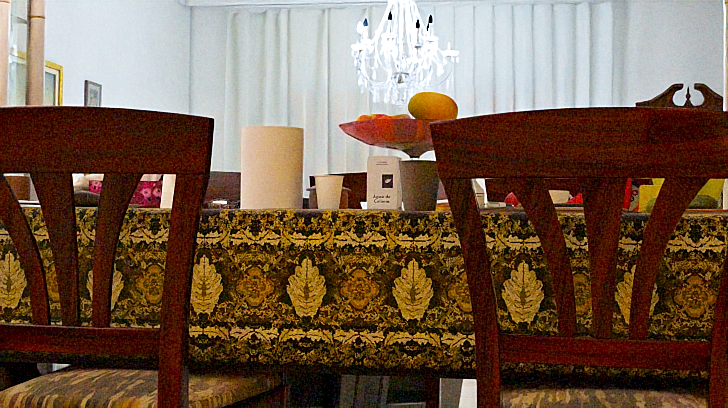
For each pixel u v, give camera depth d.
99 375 1.700
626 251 1.612
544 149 1.399
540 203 1.438
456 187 1.470
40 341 1.534
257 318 1.707
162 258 1.737
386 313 1.672
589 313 1.620
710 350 1.421
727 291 1.400
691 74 9.137
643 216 1.618
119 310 1.747
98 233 1.494
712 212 1.671
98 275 1.512
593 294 1.454
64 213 1.490
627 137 1.365
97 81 7.747
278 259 1.704
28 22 4.571
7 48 4.245
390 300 1.672
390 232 1.673
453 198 1.475
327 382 3.070
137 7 8.530
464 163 1.448
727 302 1.402
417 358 1.662
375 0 9.398
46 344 1.532
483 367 1.495
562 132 1.387
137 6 8.530
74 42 7.343
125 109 1.420
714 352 1.412
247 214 1.719
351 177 3.163
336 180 2.276
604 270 1.442
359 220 1.684
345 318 1.683
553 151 1.396
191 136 1.424
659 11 9.192
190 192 1.450
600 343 1.453
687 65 9.144
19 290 1.777
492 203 1.881
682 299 1.597
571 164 1.392
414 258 1.667
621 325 1.611
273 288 1.704
